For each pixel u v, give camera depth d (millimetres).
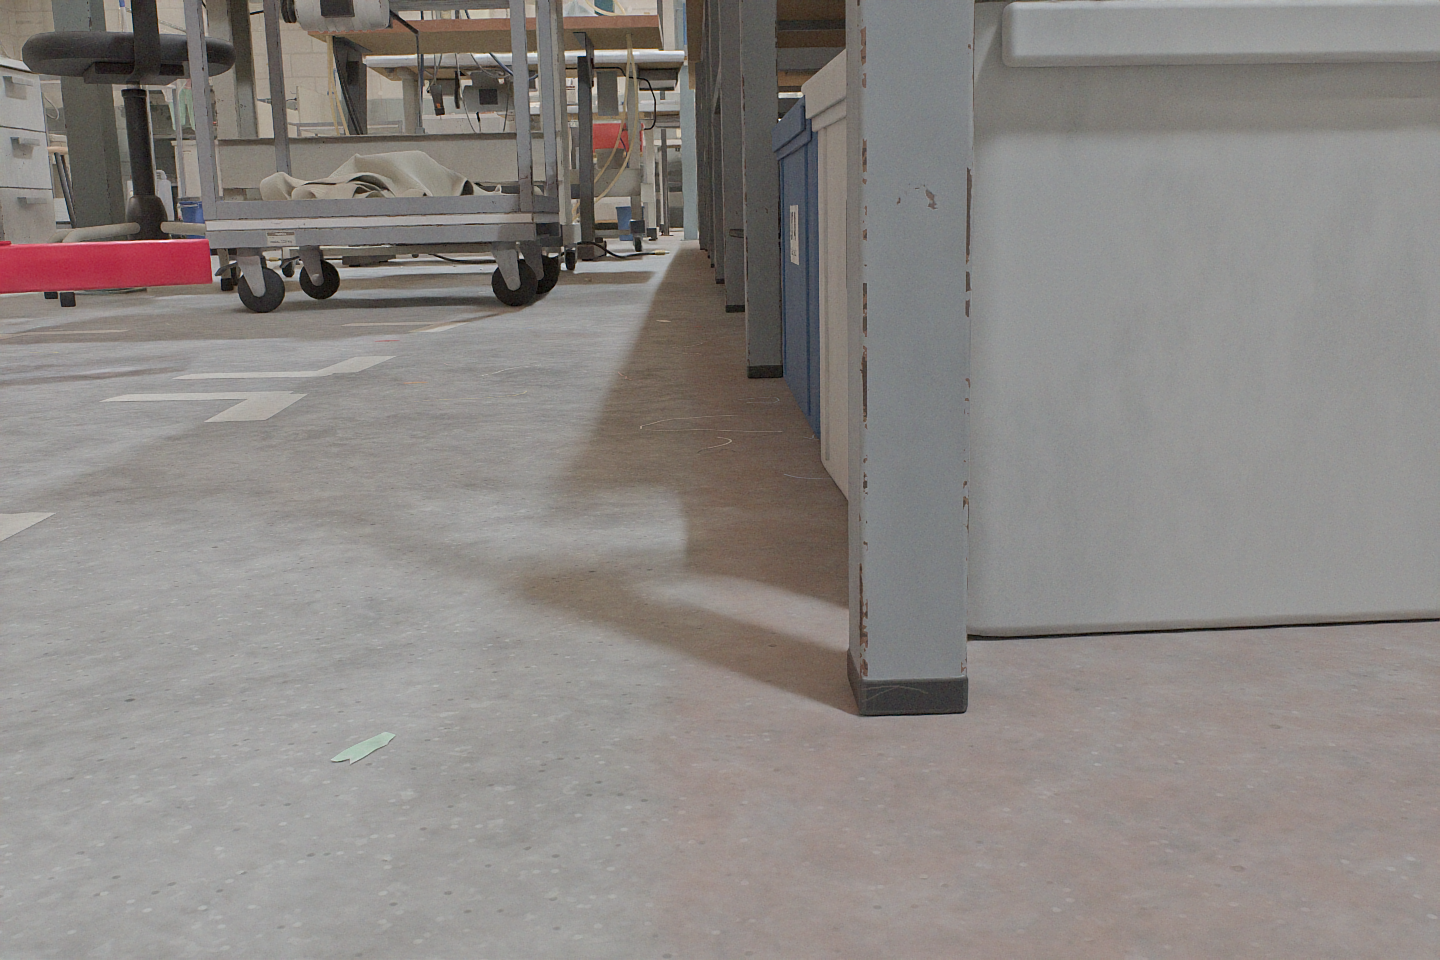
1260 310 414
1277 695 378
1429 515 430
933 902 269
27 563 561
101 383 1213
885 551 360
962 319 348
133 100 2593
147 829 310
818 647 430
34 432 927
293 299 2506
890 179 341
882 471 356
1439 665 399
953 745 348
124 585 523
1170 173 404
